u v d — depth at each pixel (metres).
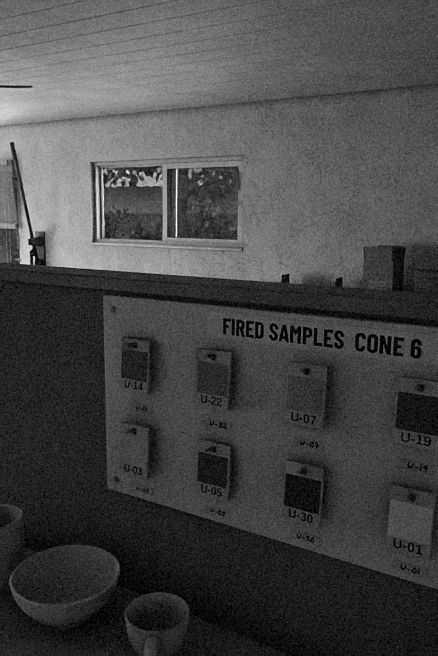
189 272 4.084
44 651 0.833
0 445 1.095
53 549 0.955
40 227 4.741
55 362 0.992
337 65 2.754
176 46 2.469
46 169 4.620
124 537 0.968
